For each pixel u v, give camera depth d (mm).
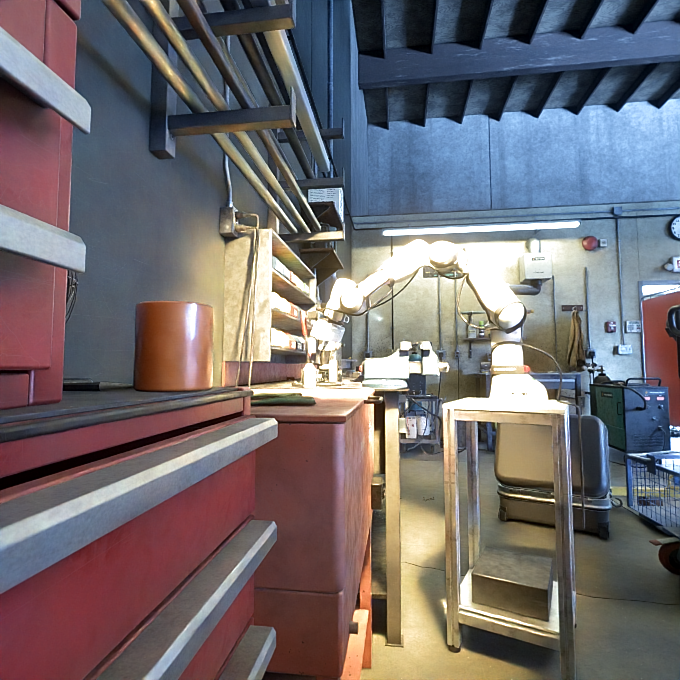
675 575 2012
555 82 8286
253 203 2004
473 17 6929
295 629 681
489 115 9557
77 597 240
